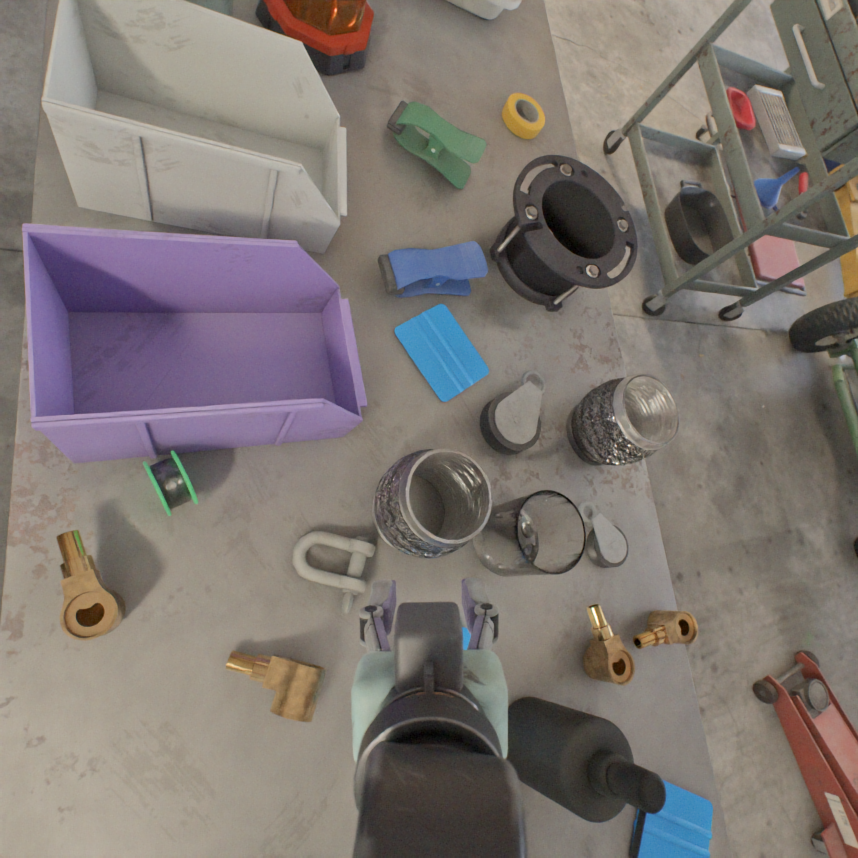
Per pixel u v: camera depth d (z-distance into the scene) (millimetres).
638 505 664
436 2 775
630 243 651
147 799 396
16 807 368
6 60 1343
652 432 622
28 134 1314
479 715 159
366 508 525
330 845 434
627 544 618
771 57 3067
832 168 2858
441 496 558
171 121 552
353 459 534
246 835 414
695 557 1794
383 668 186
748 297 2067
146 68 512
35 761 378
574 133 2168
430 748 137
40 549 413
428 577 530
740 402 2114
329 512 509
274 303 521
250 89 538
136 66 510
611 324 734
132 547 437
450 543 442
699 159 2227
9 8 1383
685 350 2068
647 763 569
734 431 2051
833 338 2293
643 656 605
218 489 476
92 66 508
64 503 427
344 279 587
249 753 429
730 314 2156
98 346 465
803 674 1803
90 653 407
